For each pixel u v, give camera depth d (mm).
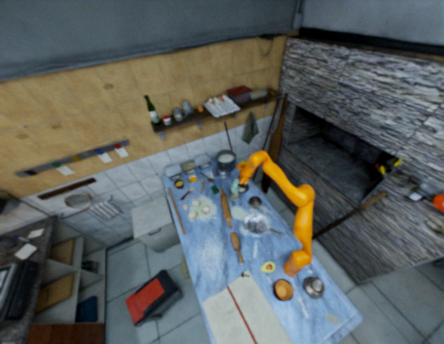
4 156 1165
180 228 1450
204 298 1099
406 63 899
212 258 1264
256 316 1019
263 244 1309
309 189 780
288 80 1662
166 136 1612
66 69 1014
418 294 1773
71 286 1562
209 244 1338
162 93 1350
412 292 1787
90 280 1877
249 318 1015
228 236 1372
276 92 1684
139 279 2051
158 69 1232
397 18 937
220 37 1268
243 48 1400
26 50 911
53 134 1207
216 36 1260
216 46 1302
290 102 1747
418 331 1588
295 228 870
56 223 1678
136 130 1449
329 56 1234
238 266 1215
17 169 1249
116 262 2207
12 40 871
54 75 1018
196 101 1517
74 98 1129
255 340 949
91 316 1675
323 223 2000
